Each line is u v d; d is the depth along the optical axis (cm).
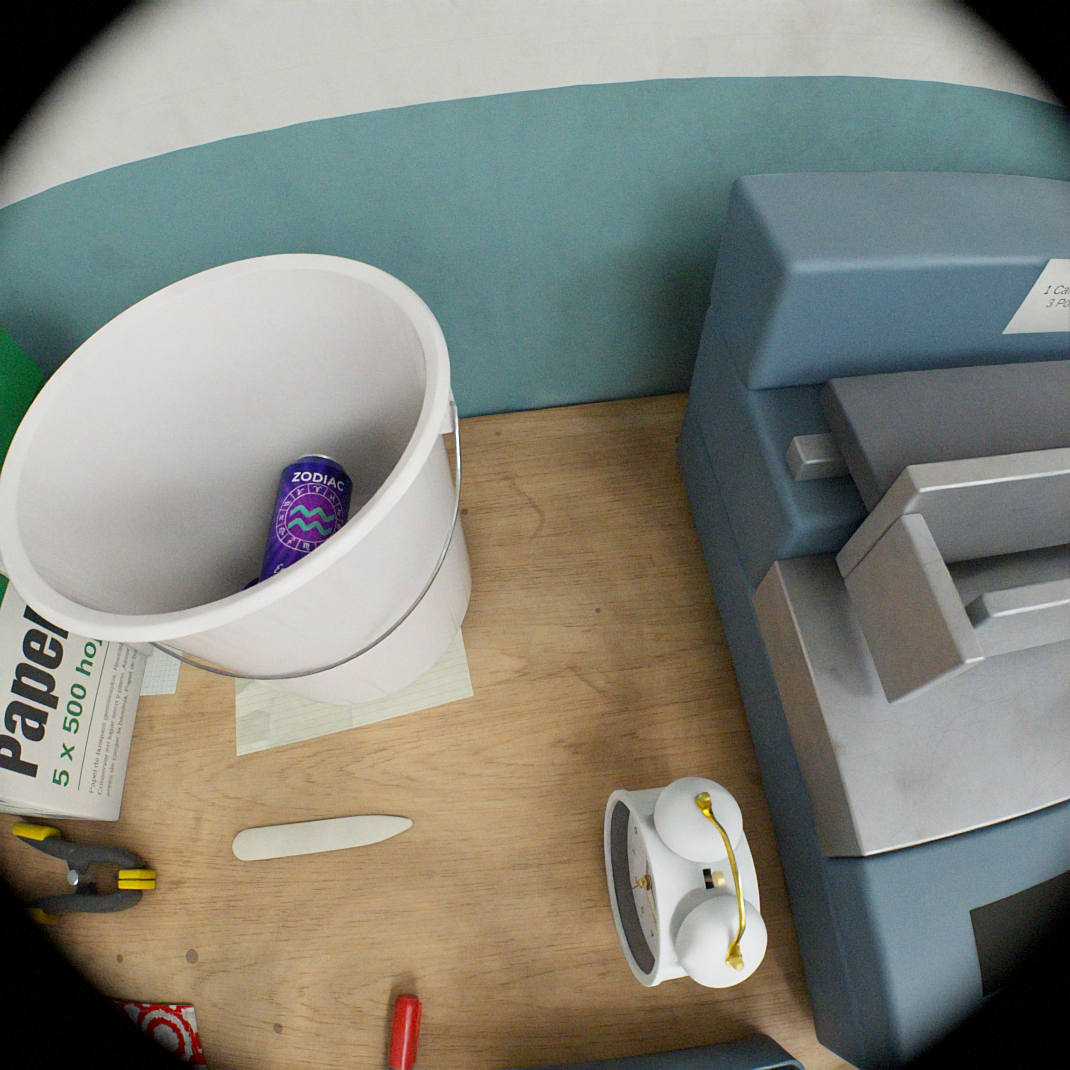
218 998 36.3
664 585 52.1
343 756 45.8
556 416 63.3
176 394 41.3
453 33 33.7
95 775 41.7
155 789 44.7
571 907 39.4
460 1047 34.8
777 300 30.9
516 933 38.6
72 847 40.1
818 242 29.7
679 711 46.2
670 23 34.2
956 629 23.3
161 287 46.5
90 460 35.9
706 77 37.4
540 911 39.3
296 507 44.2
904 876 26.6
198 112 35.3
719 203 46.1
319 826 42.7
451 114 38.2
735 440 39.9
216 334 40.6
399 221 44.8
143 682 49.7
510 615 51.4
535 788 43.8
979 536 29.9
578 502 57.3
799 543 33.8
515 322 54.8
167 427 41.7
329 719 47.4
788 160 43.1
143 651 49.9
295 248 45.5
